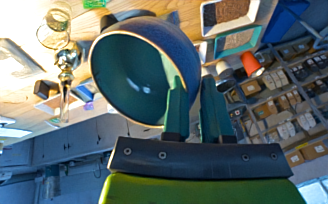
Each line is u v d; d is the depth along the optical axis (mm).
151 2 411
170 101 117
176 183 62
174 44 120
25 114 695
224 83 1733
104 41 158
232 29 596
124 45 186
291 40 2525
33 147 2190
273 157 69
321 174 1796
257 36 623
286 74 2225
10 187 2120
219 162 69
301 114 1798
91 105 805
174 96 121
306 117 1810
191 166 68
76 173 2404
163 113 197
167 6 437
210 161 70
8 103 580
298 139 2046
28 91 557
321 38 771
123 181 61
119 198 55
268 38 1741
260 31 593
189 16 491
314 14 2007
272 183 58
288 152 1637
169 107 113
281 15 1410
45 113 747
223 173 65
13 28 335
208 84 136
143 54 193
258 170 64
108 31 123
